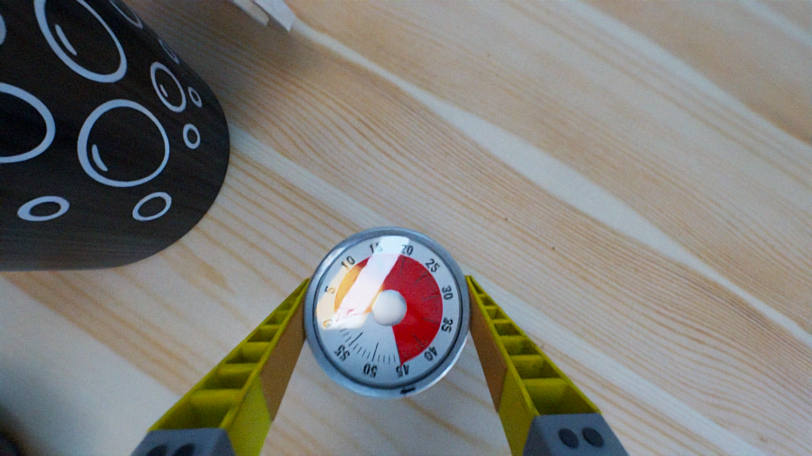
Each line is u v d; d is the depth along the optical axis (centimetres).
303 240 17.5
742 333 18.8
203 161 15.5
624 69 20.9
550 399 8.7
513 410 8.7
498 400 9.7
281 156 18.1
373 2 20.1
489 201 18.7
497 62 20.2
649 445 17.4
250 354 10.0
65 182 9.9
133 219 13.2
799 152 21.1
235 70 18.6
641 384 17.9
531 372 9.6
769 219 20.2
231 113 18.2
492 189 18.9
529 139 19.6
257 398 8.7
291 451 15.9
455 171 18.9
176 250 16.8
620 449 6.7
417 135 19.0
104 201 11.4
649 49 21.3
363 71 19.3
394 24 20.0
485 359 11.1
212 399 8.0
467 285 14.1
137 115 11.4
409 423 16.5
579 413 8.1
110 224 12.4
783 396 18.5
